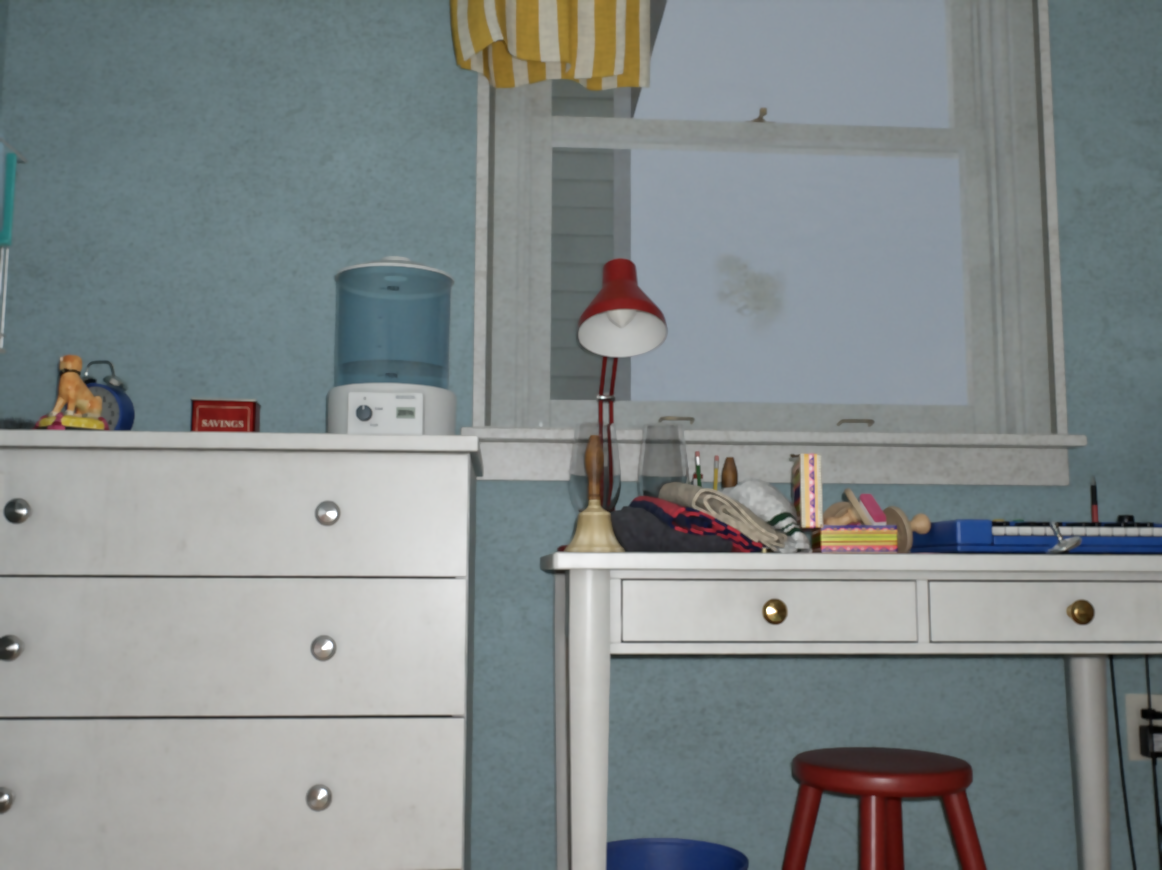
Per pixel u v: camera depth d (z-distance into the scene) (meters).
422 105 2.109
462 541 1.556
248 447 1.540
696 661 2.023
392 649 1.533
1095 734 1.952
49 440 1.523
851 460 2.071
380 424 1.677
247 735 1.507
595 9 2.062
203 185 2.063
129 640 1.511
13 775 1.482
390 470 1.561
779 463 2.061
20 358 2.005
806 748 2.018
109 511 1.529
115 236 2.042
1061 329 2.124
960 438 2.054
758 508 1.579
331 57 2.107
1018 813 2.030
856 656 2.043
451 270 2.076
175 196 2.057
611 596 1.509
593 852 1.458
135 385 2.013
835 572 1.533
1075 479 2.109
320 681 1.522
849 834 2.006
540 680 2.001
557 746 1.889
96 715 1.497
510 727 1.988
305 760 1.508
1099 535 1.660
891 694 2.040
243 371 2.029
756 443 2.048
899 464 2.076
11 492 1.523
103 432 1.529
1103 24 2.221
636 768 1.994
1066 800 2.039
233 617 1.524
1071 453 2.115
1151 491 2.117
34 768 1.484
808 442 2.036
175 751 1.499
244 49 2.098
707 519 1.513
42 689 1.496
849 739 2.025
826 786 1.615
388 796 1.510
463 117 2.111
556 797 1.881
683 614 1.511
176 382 2.019
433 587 1.546
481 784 1.973
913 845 2.011
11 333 2.009
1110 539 1.601
